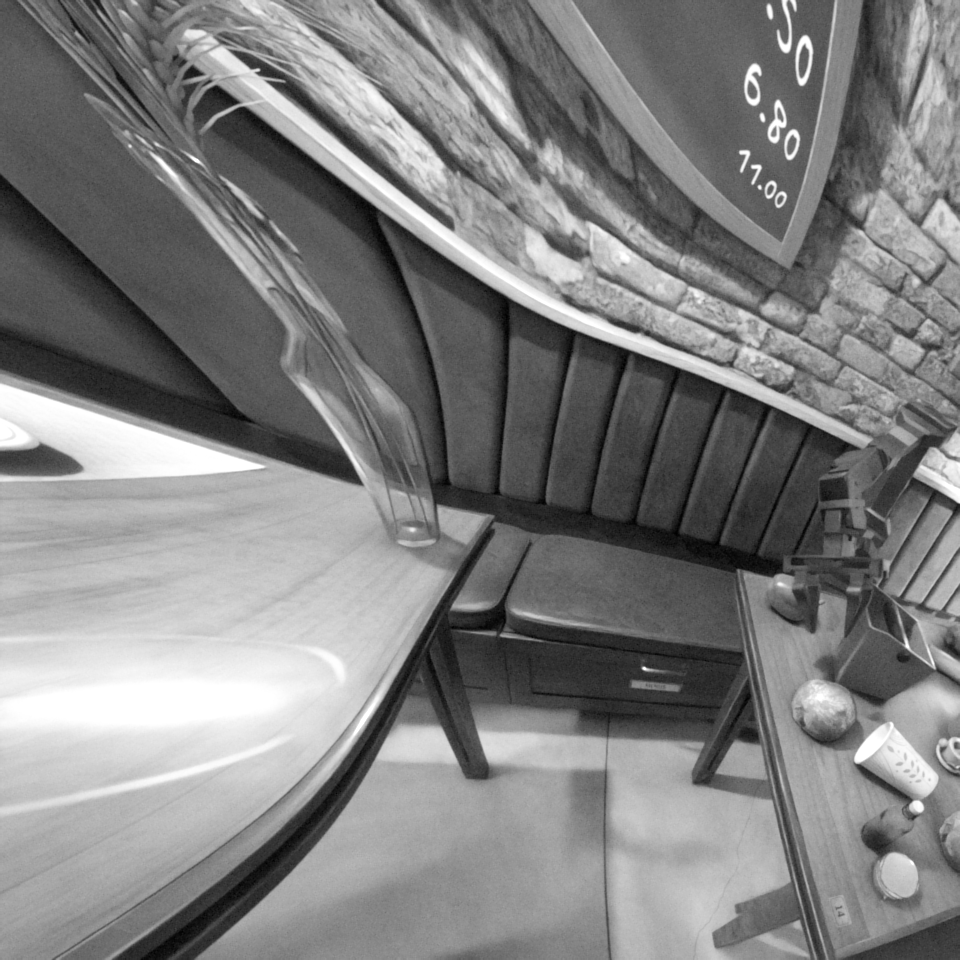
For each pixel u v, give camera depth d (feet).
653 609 3.103
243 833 0.649
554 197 1.936
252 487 1.091
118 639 0.763
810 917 1.282
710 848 3.494
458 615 2.141
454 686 1.926
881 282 2.802
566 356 2.271
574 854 2.811
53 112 1.538
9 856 0.588
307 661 0.856
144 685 0.730
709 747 3.377
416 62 1.688
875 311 3.025
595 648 2.807
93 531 0.872
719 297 2.597
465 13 1.651
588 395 2.503
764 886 3.512
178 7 0.695
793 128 1.898
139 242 1.658
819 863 1.409
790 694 1.940
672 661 3.191
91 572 0.821
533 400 2.354
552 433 2.613
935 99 2.047
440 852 2.208
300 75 1.692
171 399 1.911
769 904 2.083
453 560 1.338
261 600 0.898
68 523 0.868
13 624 0.738
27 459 0.927
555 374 2.305
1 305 1.716
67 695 0.696
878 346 3.304
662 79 1.723
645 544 3.703
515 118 1.772
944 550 5.087
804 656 2.203
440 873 2.133
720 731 3.191
